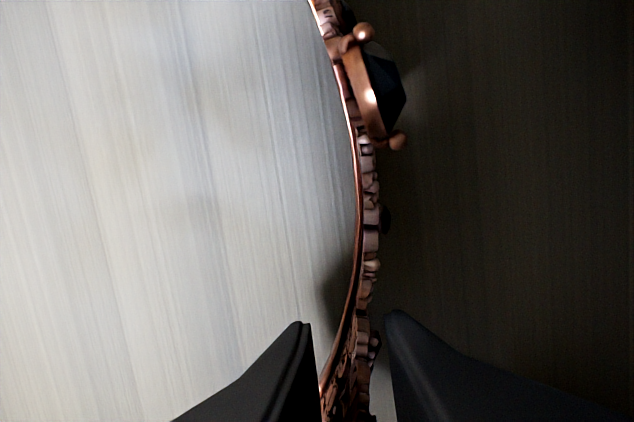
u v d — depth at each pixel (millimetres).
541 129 122
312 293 136
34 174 133
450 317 135
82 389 147
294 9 120
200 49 123
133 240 136
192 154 129
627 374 135
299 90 124
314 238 132
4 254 139
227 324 139
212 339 141
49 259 139
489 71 120
